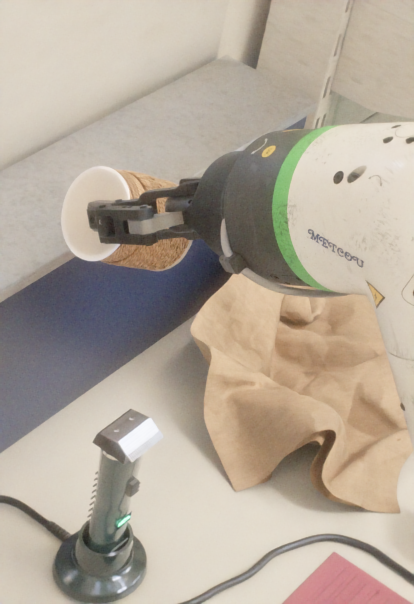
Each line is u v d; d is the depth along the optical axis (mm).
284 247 861
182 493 1224
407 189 774
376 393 1297
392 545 1220
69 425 1262
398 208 777
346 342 1352
